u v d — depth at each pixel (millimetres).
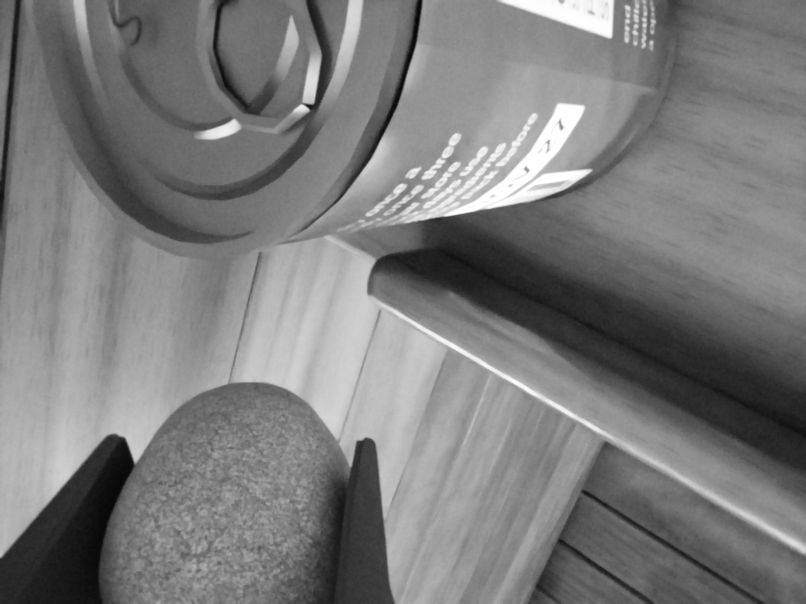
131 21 110
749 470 142
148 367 220
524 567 1030
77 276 184
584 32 120
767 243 161
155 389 227
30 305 177
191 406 117
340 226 106
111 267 191
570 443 872
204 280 223
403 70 83
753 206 162
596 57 127
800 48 152
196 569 95
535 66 108
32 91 153
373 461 109
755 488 141
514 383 171
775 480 140
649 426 152
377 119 83
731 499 145
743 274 165
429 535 556
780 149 157
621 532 1127
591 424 160
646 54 149
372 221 113
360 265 293
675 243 173
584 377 160
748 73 158
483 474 604
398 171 97
